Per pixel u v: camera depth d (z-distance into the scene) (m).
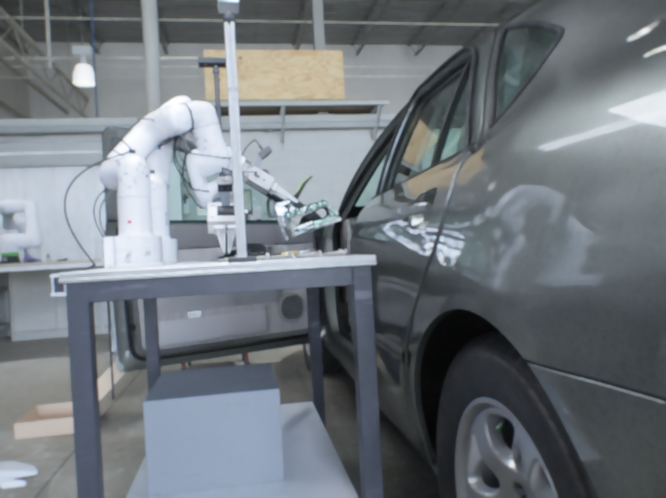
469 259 0.931
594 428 0.611
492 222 0.866
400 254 1.341
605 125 0.646
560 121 0.751
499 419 1.013
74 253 5.935
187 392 1.395
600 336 0.606
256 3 11.615
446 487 1.164
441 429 1.167
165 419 1.336
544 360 0.697
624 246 0.577
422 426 1.285
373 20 12.731
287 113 6.995
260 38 13.458
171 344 2.496
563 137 0.726
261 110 6.776
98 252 5.962
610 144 0.626
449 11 12.511
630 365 0.563
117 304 2.542
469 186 1.000
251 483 1.369
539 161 0.767
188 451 1.344
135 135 1.507
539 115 0.825
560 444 0.729
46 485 2.010
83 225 5.930
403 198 1.441
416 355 1.195
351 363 2.446
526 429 0.824
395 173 1.930
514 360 0.858
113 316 2.549
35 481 2.053
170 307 2.542
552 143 0.748
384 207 1.615
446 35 13.944
